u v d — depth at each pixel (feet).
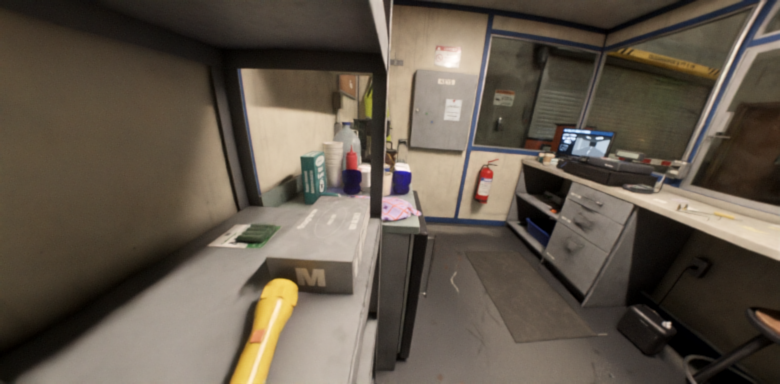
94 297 0.785
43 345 0.575
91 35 0.712
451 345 3.526
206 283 0.940
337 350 0.715
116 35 0.768
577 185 4.757
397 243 2.145
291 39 1.160
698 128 3.512
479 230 7.717
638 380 2.886
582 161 4.947
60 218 0.678
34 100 0.592
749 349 1.959
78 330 0.637
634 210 3.479
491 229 7.849
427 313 4.150
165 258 1.067
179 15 0.830
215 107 1.410
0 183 0.542
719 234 2.258
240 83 1.604
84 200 0.750
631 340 3.516
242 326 0.762
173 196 1.158
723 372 2.899
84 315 0.692
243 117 1.536
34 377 0.499
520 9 5.323
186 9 0.781
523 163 7.132
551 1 4.749
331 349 0.716
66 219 0.696
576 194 4.770
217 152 1.467
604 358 3.272
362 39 1.127
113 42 0.788
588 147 5.810
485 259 5.978
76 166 0.718
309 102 2.997
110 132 0.825
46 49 0.604
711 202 3.320
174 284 0.909
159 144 1.055
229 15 0.855
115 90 0.824
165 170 1.100
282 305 0.751
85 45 0.699
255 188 1.761
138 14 0.791
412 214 2.309
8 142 0.551
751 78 8.438
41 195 0.626
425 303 4.391
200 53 1.197
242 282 0.973
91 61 0.726
